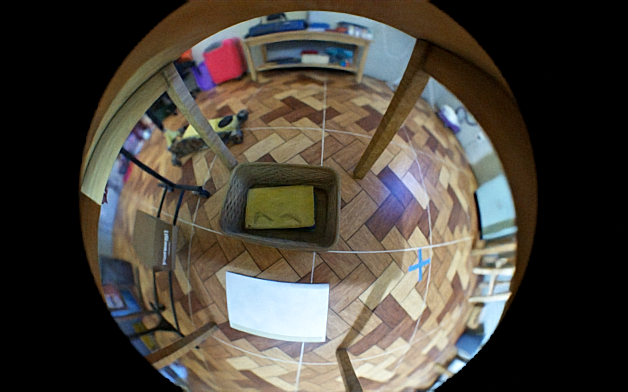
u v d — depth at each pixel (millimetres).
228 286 365
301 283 387
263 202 414
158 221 243
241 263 409
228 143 606
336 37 478
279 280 393
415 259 399
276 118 662
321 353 266
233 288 364
